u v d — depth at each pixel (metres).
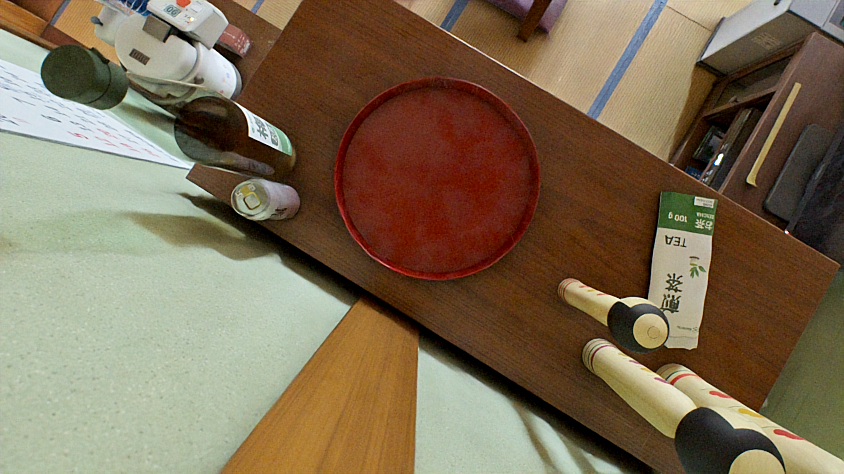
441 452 0.308
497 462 0.345
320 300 0.474
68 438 0.157
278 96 0.556
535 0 1.556
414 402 0.329
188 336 0.263
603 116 1.855
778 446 0.358
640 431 0.531
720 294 0.541
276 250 0.565
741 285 0.542
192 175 0.550
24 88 0.589
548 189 0.549
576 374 0.535
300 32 0.561
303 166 0.550
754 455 0.282
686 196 0.528
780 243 0.545
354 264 0.543
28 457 0.143
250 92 0.556
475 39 1.875
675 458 0.529
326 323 0.418
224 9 1.189
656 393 0.383
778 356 0.536
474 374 0.550
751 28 1.572
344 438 0.233
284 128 0.553
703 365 0.536
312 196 0.548
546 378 0.534
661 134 1.850
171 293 0.300
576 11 1.883
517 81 0.558
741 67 1.752
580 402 0.533
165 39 0.892
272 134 0.457
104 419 0.174
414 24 0.562
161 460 0.171
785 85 1.366
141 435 0.177
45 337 0.197
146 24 0.886
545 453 0.428
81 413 0.170
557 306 0.540
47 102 0.589
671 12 1.884
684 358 0.536
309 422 0.228
